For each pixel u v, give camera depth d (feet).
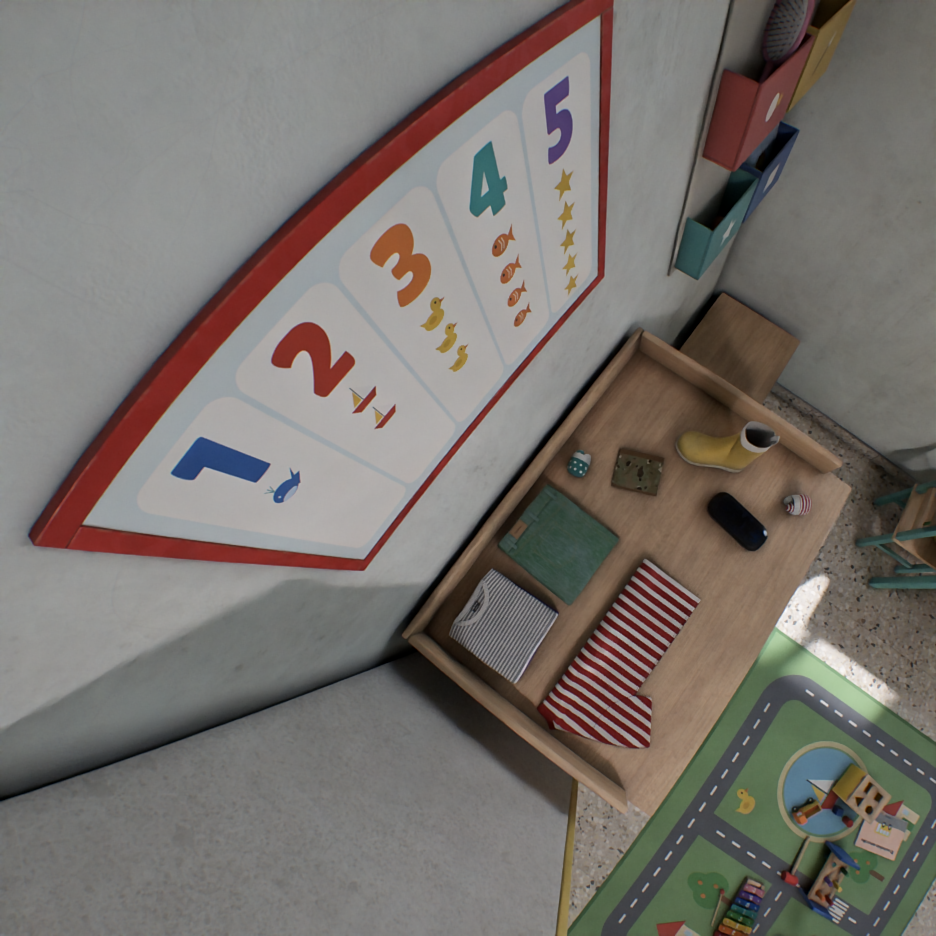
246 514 1.018
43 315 0.462
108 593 0.786
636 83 1.327
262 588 1.283
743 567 2.977
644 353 3.370
